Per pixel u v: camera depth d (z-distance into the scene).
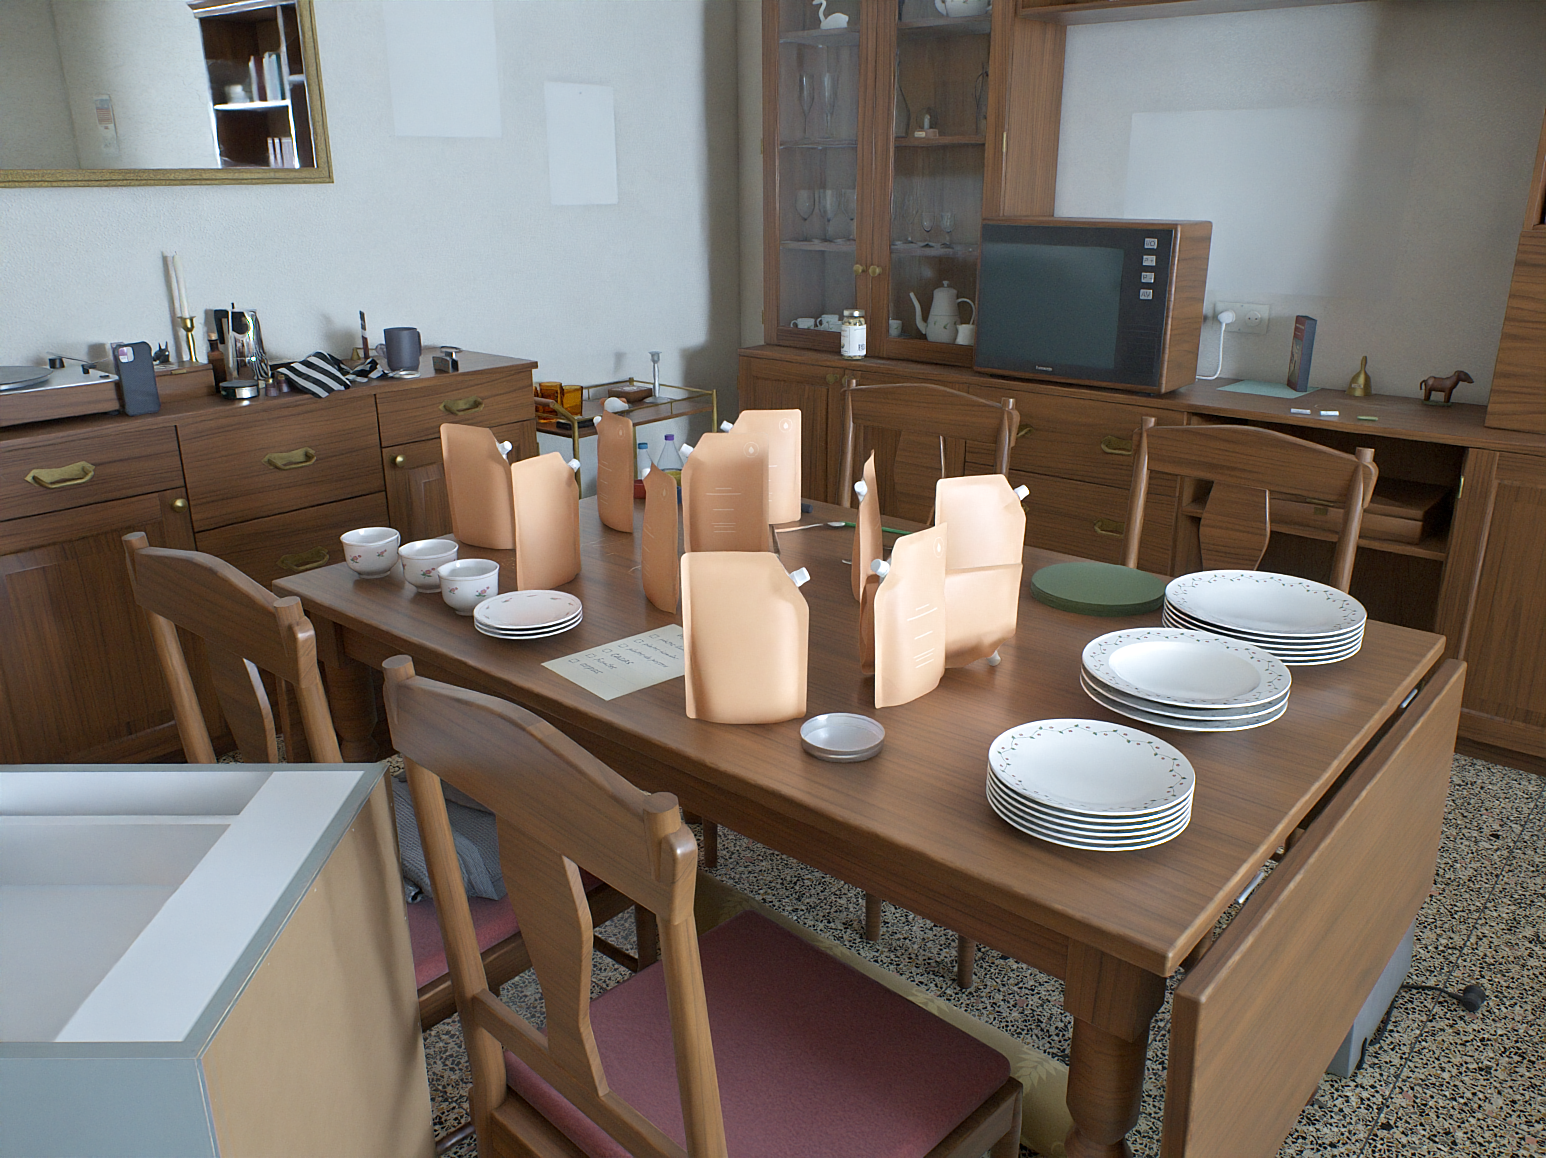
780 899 2.347
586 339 4.034
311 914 0.946
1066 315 3.224
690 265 4.330
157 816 1.123
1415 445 3.156
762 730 1.339
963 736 1.323
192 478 2.678
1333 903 1.236
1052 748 1.201
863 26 3.556
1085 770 1.157
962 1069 1.257
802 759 1.273
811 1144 1.161
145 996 0.819
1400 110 3.000
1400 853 1.467
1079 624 1.646
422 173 3.443
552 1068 1.111
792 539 2.026
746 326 4.583
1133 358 3.134
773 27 3.765
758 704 1.342
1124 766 1.165
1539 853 2.493
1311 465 1.903
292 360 3.201
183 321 2.949
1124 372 3.158
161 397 2.740
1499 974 2.121
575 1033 1.053
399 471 3.078
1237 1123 1.096
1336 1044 1.376
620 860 0.870
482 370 3.192
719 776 1.262
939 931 2.247
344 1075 1.016
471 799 1.703
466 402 3.188
